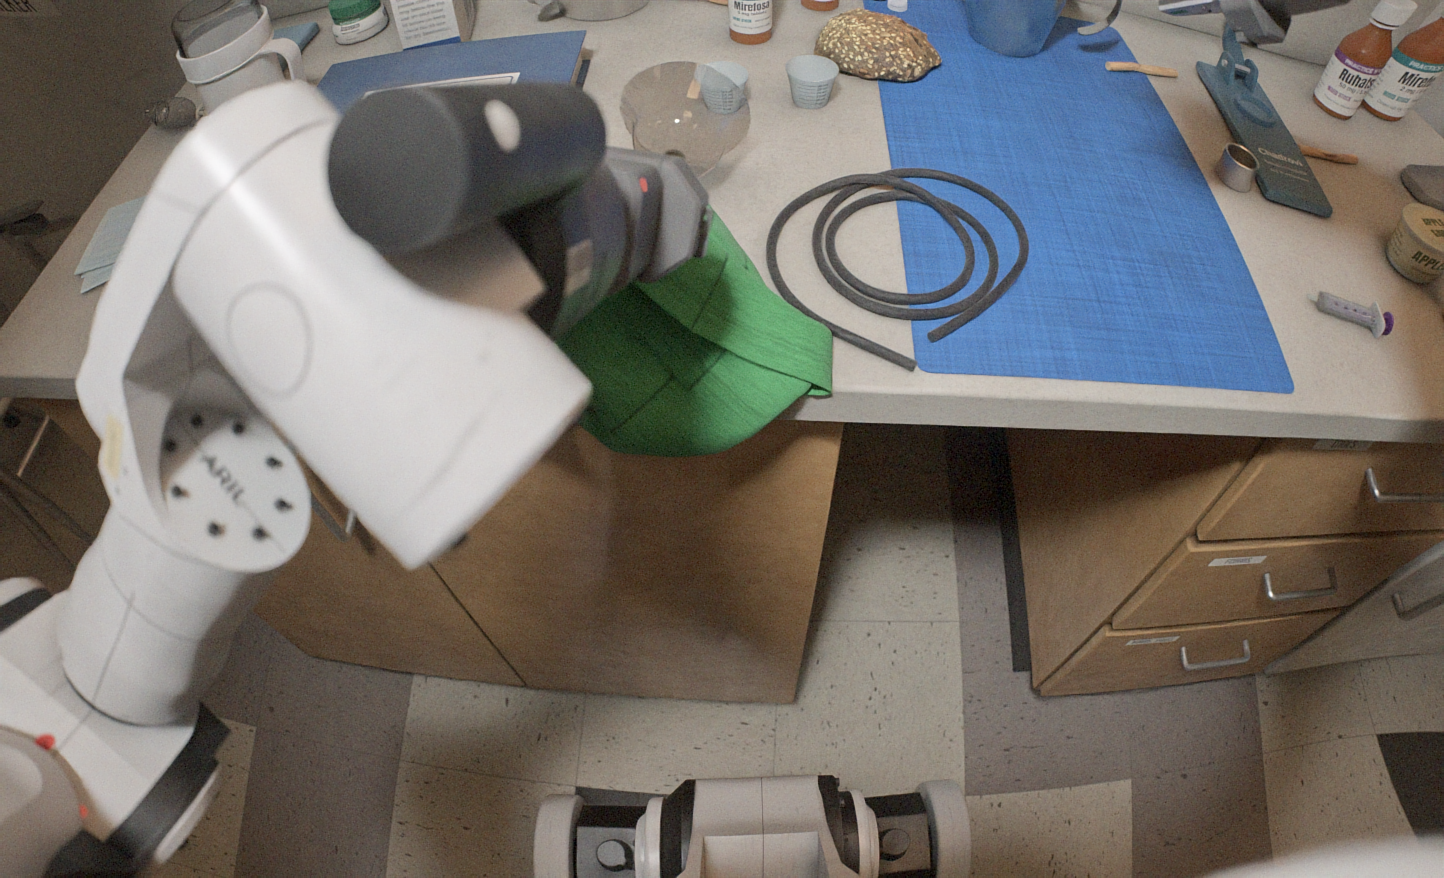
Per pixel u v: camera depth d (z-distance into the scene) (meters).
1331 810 1.073
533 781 1.209
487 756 1.230
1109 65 0.725
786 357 0.491
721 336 0.483
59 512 1.202
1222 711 1.212
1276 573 0.781
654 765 1.227
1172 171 0.637
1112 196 0.611
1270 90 0.754
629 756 1.235
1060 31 0.774
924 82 0.697
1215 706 1.219
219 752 1.197
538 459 0.637
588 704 1.284
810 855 0.550
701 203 0.350
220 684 1.273
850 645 1.333
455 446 0.172
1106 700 1.251
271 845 1.109
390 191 0.149
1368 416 0.490
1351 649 1.072
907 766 1.214
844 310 0.543
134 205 0.643
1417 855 0.057
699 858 0.510
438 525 0.175
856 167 0.627
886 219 0.592
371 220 0.151
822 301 0.548
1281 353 0.520
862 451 1.542
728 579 0.806
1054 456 1.167
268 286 0.161
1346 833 1.048
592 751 1.239
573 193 0.230
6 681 0.224
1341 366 0.515
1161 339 0.526
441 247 0.185
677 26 0.761
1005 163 0.630
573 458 0.633
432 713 1.269
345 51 0.786
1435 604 0.781
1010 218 0.586
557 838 0.982
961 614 1.356
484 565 0.817
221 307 0.163
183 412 0.220
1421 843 0.060
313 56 0.790
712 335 0.481
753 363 0.496
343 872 1.097
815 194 0.599
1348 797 1.082
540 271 0.235
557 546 0.766
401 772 1.208
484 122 0.153
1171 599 0.832
